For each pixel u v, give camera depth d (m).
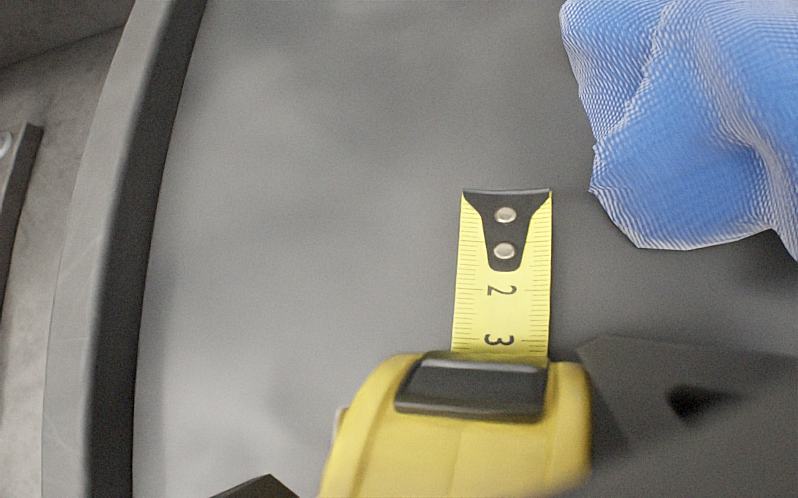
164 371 0.117
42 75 0.272
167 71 0.136
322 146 0.123
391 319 0.107
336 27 0.133
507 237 0.096
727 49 0.062
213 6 0.150
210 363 0.114
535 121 0.111
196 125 0.136
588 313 0.097
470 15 0.124
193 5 0.146
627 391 0.052
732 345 0.088
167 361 0.118
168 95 0.137
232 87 0.136
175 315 0.120
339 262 0.113
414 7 0.129
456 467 0.052
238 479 0.105
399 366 0.068
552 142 0.109
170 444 0.111
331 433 0.103
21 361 0.213
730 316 0.090
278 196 0.122
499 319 0.093
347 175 0.119
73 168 0.237
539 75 0.114
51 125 0.253
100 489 0.102
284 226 0.119
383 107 0.122
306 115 0.127
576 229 0.102
